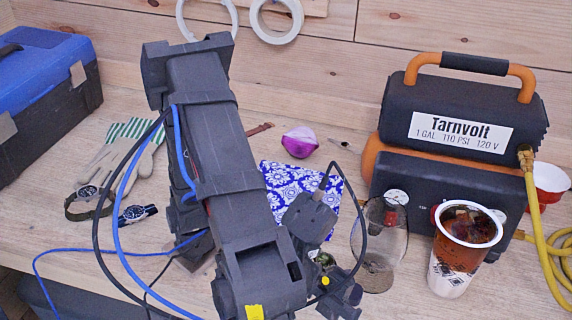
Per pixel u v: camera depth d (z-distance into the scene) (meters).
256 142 1.068
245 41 1.088
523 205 0.713
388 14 0.956
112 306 1.126
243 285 0.374
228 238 0.391
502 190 0.711
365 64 1.035
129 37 1.176
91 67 1.106
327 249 0.822
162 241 0.828
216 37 0.456
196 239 0.751
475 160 0.769
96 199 0.909
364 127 1.109
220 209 0.399
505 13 0.891
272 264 0.388
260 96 1.143
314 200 0.500
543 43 0.903
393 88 0.770
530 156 0.694
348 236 0.847
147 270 0.777
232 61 1.130
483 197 0.725
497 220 0.683
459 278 0.703
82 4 1.160
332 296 0.525
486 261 0.803
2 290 1.392
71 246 0.815
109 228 0.850
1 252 0.899
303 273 0.405
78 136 1.072
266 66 1.111
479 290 0.760
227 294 0.381
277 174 0.967
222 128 0.427
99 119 1.129
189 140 0.403
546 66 0.927
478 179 0.727
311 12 0.978
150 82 0.470
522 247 0.835
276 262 0.390
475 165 0.785
